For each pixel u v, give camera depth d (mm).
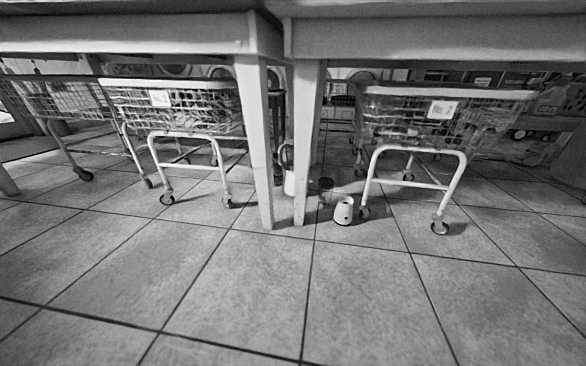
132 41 587
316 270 766
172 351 535
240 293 680
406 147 789
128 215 1036
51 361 511
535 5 408
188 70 3275
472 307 655
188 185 1320
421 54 538
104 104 1603
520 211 1139
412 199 1226
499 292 703
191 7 486
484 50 513
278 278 733
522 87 2423
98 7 503
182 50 578
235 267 770
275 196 1224
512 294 697
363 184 1383
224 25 530
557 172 1634
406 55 544
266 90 691
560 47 488
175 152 1854
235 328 586
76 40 612
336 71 2985
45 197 1162
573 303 674
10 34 635
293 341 561
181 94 886
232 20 522
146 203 1131
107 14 565
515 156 1954
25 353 525
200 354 531
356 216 1066
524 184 1434
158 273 740
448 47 522
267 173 794
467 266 797
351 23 528
